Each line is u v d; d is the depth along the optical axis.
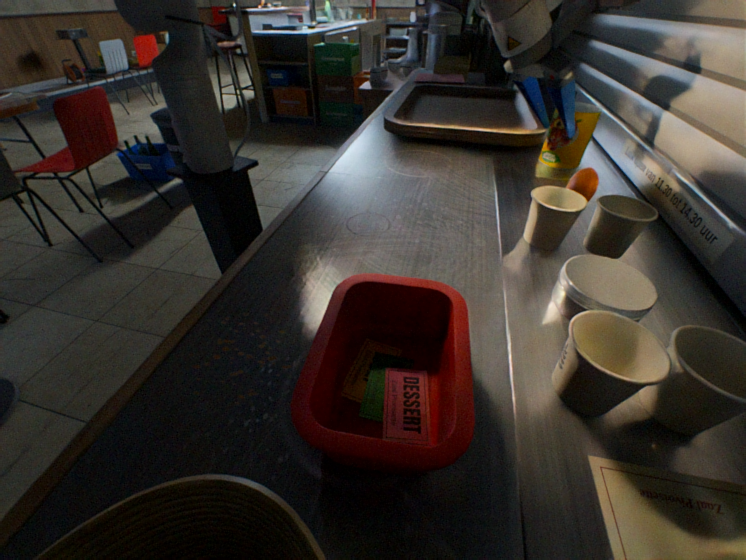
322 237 0.429
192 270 1.772
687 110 0.444
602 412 0.241
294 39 3.573
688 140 0.433
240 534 0.160
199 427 0.238
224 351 0.290
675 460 0.221
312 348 0.221
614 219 0.363
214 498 0.153
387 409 0.244
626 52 0.649
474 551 0.185
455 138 0.677
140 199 2.399
